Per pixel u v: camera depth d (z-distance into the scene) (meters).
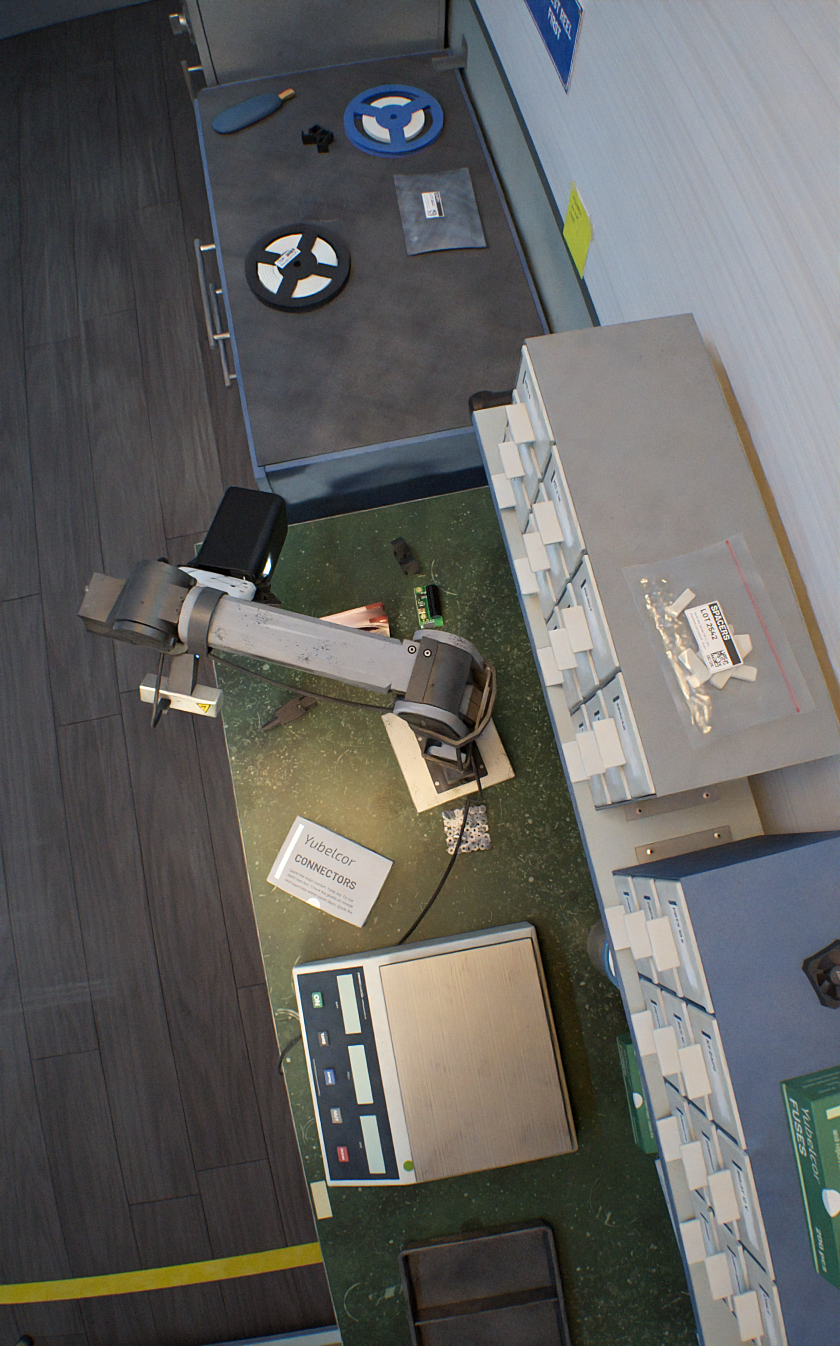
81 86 2.533
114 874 1.912
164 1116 1.780
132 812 1.948
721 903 0.575
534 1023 0.943
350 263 1.212
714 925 0.572
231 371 2.243
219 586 0.868
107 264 2.337
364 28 1.312
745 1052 0.550
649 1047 0.729
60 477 2.163
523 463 0.789
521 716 1.138
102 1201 1.730
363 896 1.030
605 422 0.668
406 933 1.063
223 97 1.302
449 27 1.361
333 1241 0.972
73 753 1.982
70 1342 1.644
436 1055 0.934
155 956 1.867
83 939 1.875
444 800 1.097
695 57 0.621
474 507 1.214
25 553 2.109
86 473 2.166
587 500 0.651
